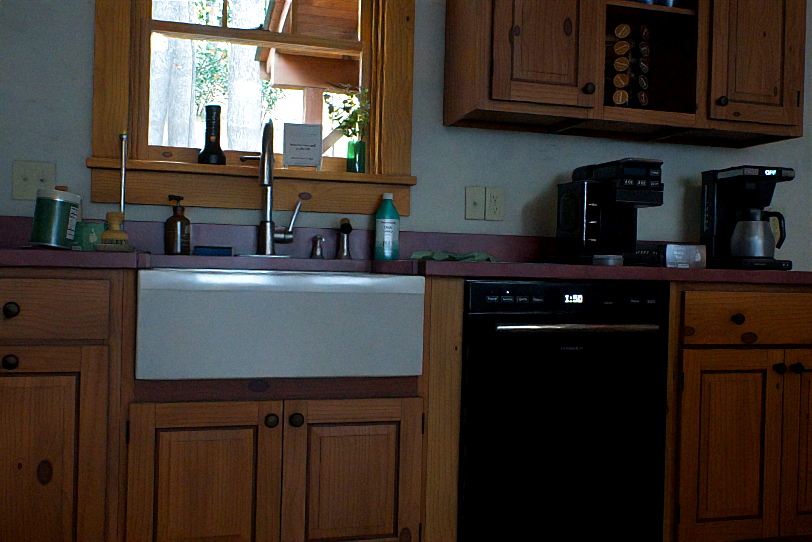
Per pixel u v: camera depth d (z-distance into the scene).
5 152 2.350
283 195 2.557
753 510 2.358
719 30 2.637
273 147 2.478
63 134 2.393
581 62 2.499
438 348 2.096
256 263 2.406
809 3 3.136
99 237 2.112
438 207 2.723
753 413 2.348
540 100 2.463
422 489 2.089
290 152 2.574
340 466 2.008
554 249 2.823
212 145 2.485
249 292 1.907
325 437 1.996
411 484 2.060
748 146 2.995
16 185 2.353
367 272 2.658
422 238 2.687
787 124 2.717
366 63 2.709
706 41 2.647
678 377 2.299
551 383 2.161
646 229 2.948
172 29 2.534
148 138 2.520
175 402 1.898
